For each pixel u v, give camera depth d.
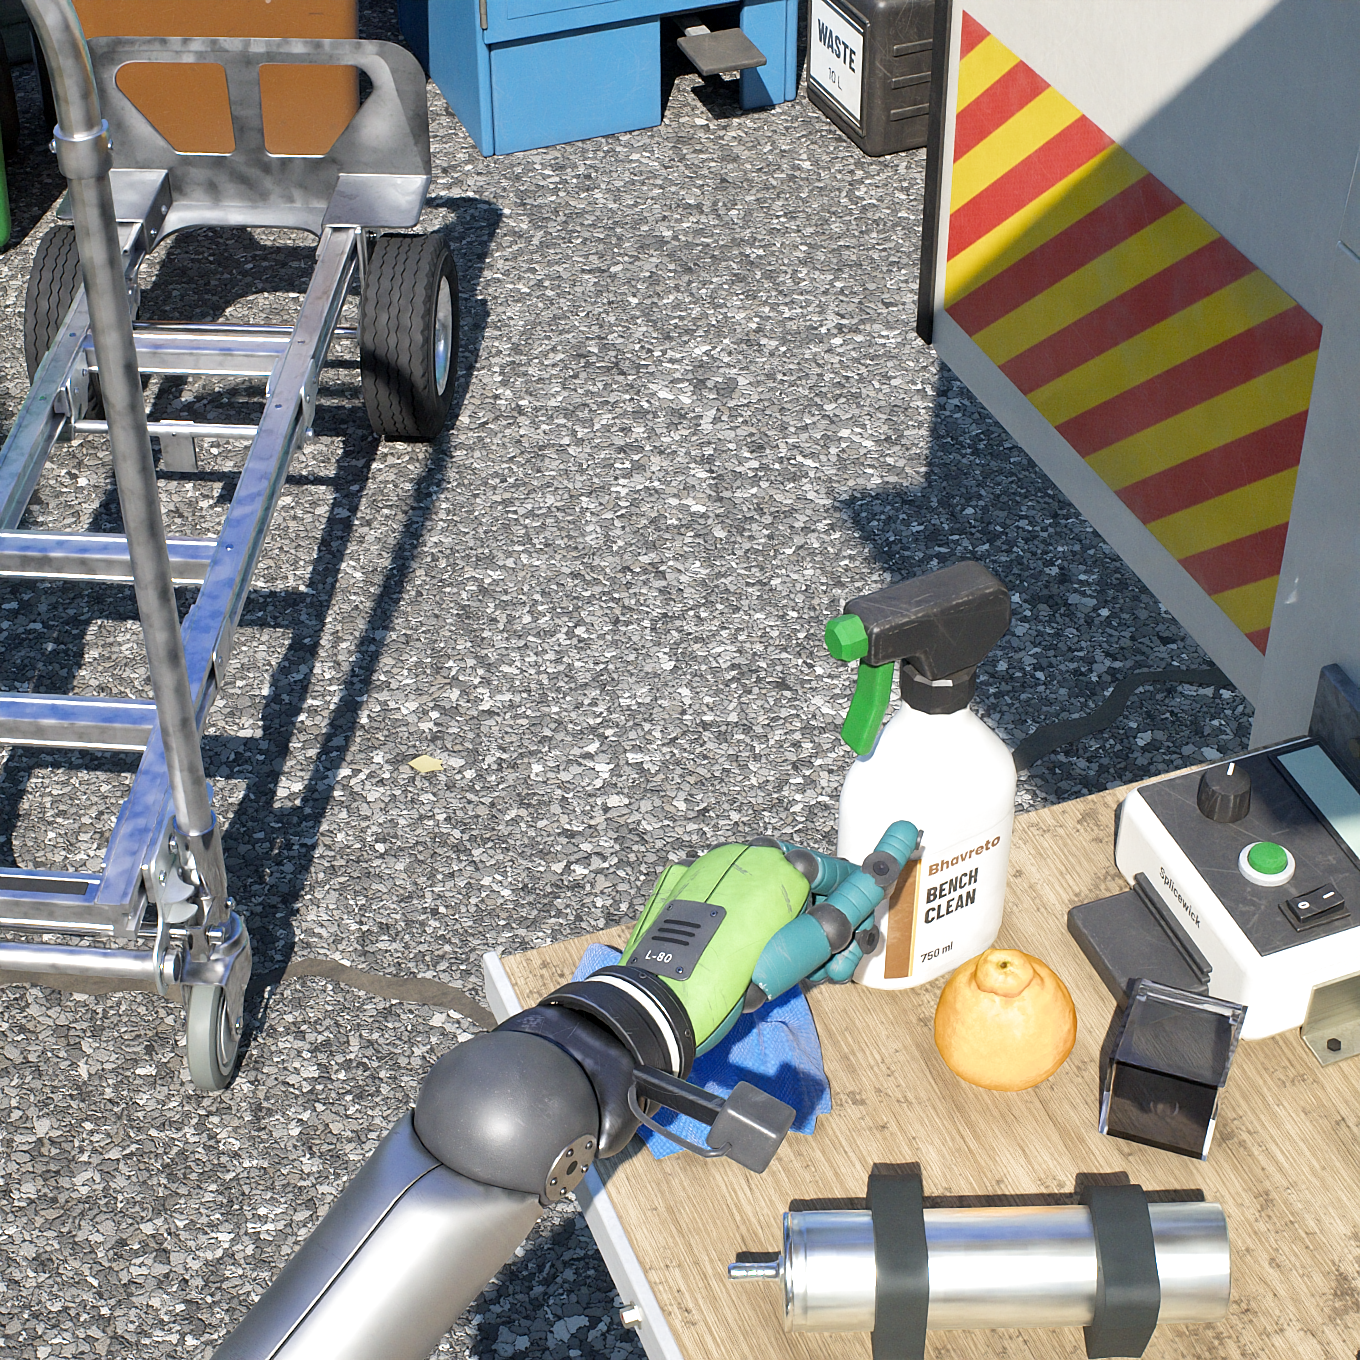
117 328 1.953
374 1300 0.972
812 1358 1.168
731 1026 1.092
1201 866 1.319
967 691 1.238
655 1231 1.225
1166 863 1.338
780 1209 1.234
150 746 2.398
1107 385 2.088
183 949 2.394
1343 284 1.363
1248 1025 1.295
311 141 3.636
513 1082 1.002
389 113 3.129
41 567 2.643
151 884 2.288
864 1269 1.136
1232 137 1.814
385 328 3.071
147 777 2.366
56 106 1.834
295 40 3.077
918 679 1.232
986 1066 1.258
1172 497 2.036
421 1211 0.984
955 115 2.215
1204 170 1.862
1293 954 1.277
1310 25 1.686
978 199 2.216
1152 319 1.991
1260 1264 1.204
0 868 2.280
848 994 1.341
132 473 2.039
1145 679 2.880
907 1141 1.265
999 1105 1.282
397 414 3.129
